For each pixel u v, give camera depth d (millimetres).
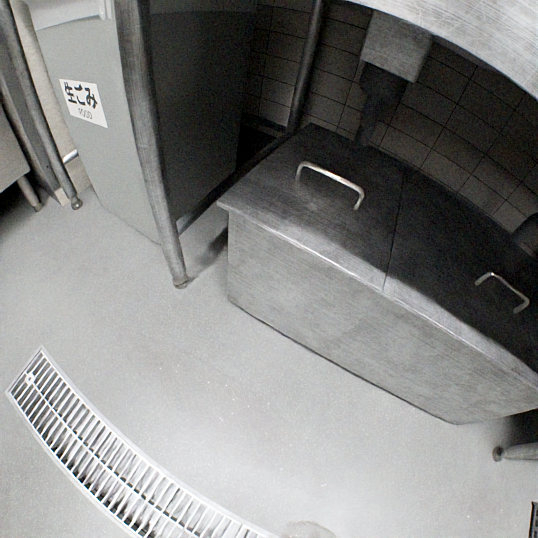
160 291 550
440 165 616
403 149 650
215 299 563
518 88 353
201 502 329
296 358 514
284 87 698
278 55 627
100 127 378
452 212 405
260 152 633
